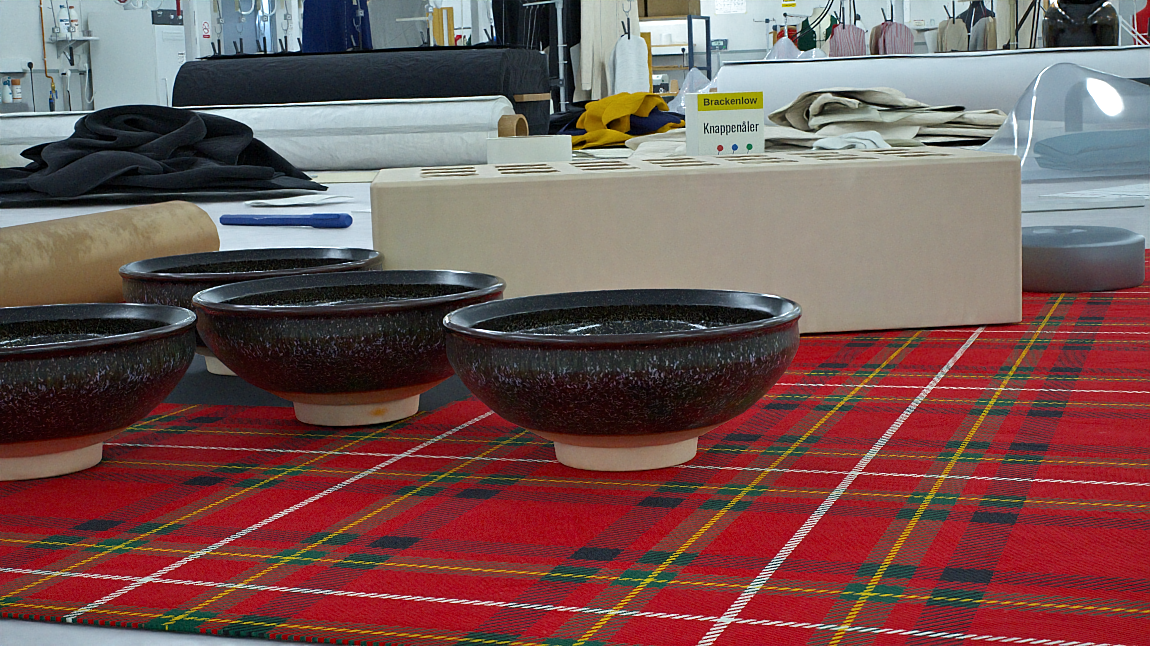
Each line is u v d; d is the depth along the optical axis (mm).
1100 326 675
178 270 665
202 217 935
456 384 592
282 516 420
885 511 403
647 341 420
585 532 394
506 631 324
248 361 506
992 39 8489
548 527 400
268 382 512
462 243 662
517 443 496
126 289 618
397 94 2770
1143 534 374
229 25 16314
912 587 342
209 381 618
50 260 783
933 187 674
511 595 347
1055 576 346
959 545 371
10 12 13125
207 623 337
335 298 579
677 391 426
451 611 338
